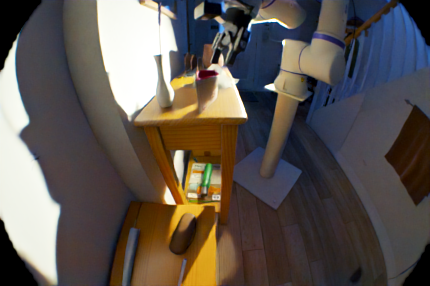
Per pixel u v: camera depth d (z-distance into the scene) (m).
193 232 0.447
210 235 0.440
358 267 0.461
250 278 0.591
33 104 0.127
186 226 0.426
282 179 1.151
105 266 0.282
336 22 0.325
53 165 0.196
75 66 0.216
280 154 0.997
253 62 2.600
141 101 0.439
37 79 0.121
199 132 0.424
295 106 0.752
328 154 1.405
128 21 0.268
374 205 0.726
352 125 1.074
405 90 0.410
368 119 0.861
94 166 0.355
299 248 0.704
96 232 0.305
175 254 0.378
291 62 0.596
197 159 1.083
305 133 1.729
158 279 0.301
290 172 1.208
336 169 1.221
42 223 0.123
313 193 1.032
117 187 0.470
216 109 0.396
